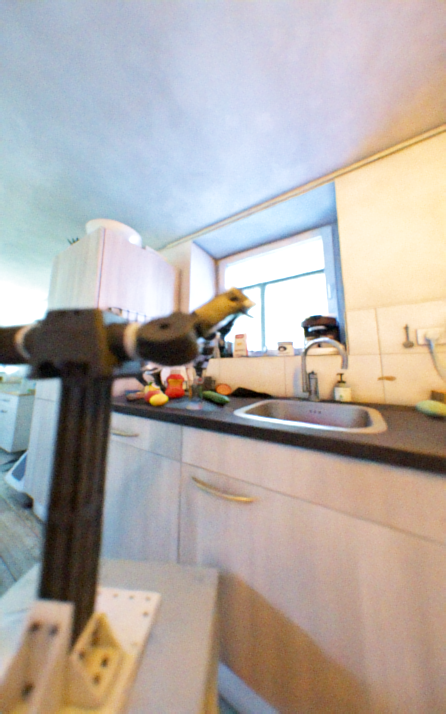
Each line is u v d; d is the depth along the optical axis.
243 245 1.626
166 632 0.379
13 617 0.401
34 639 0.301
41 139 0.908
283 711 0.415
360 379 0.898
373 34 0.622
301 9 0.579
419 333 0.807
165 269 1.453
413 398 0.802
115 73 0.705
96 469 0.364
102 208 1.298
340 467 0.415
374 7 0.576
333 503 0.414
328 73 0.704
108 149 0.949
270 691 0.431
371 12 0.584
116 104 0.788
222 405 0.800
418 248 0.856
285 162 1.007
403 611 0.345
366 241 0.958
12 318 3.736
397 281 0.879
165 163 1.013
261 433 0.501
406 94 0.758
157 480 0.665
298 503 0.446
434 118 0.830
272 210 1.267
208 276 1.722
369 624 0.365
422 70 0.697
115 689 0.307
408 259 0.869
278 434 0.480
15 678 0.281
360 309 0.929
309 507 0.435
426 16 0.590
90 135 0.892
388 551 0.364
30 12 0.585
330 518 0.413
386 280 0.899
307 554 0.426
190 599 0.433
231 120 0.838
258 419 0.577
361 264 0.957
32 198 1.222
